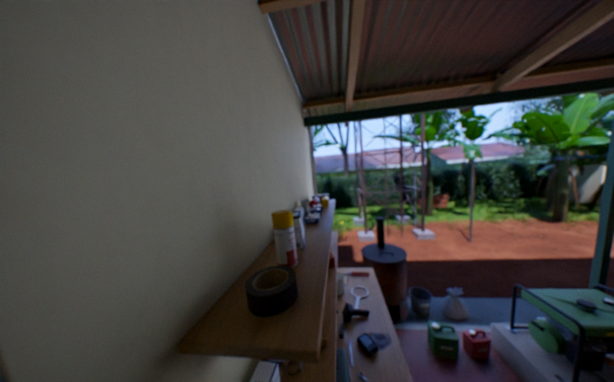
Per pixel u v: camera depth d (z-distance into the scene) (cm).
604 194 154.5
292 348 28.3
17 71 17.3
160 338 28.6
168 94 33.0
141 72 28.6
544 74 144.0
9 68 16.9
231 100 53.2
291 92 130.6
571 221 480.4
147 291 27.2
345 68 129.8
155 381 27.5
